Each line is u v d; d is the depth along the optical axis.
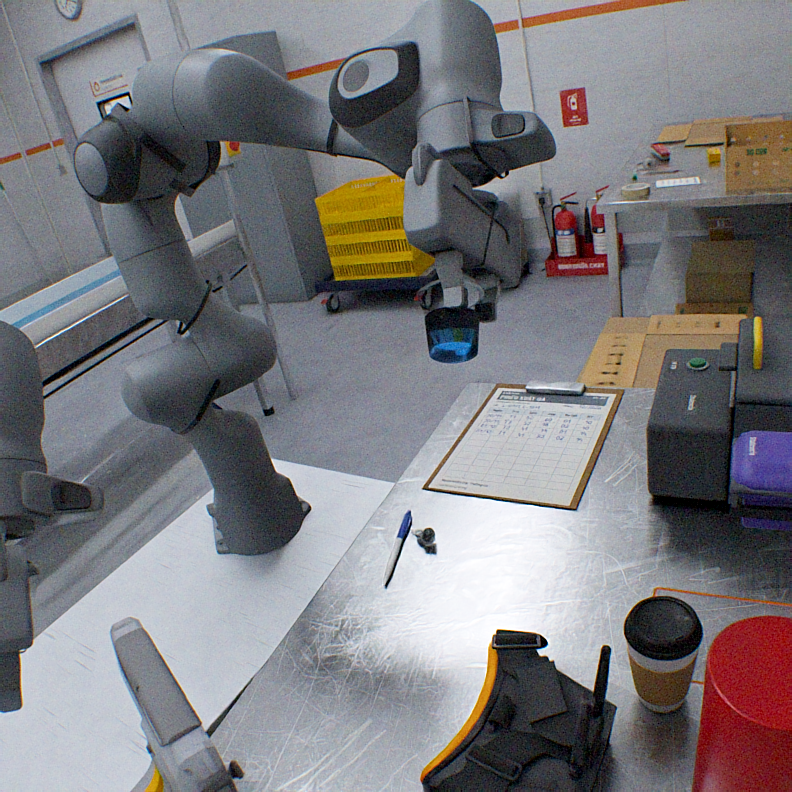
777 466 0.485
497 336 3.498
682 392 0.828
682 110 3.511
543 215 4.180
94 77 5.210
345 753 0.607
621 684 0.611
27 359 0.530
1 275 5.788
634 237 4.006
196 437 1.020
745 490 0.494
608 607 0.698
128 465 3.076
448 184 0.545
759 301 2.733
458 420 1.111
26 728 0.869
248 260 2.982
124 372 0.961
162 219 0.922
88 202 5.840
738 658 0.345
